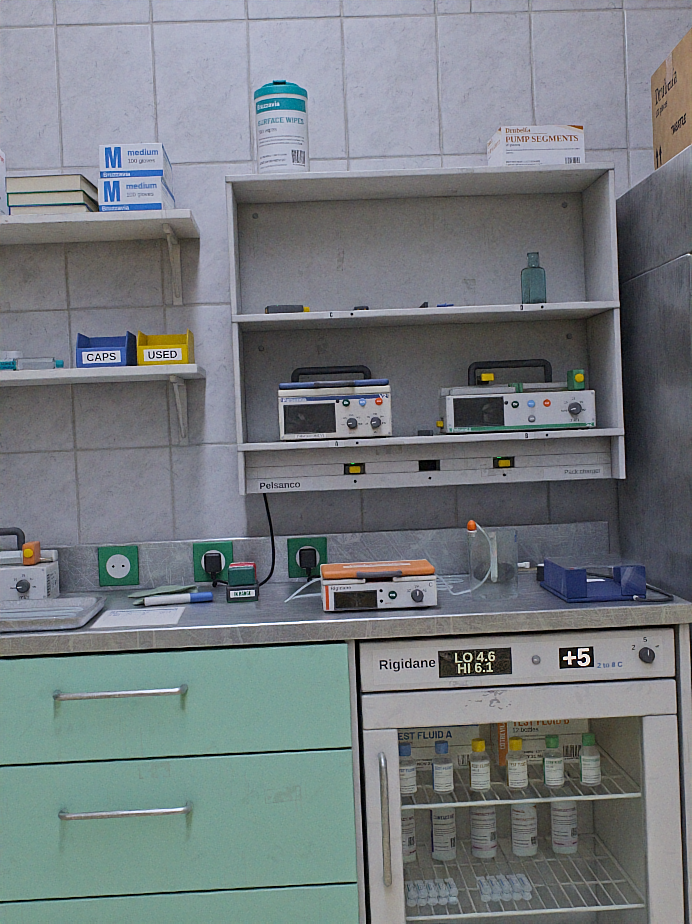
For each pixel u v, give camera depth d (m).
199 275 2.693
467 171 2.445
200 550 2.663
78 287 2.683
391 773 2.152
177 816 2.120
